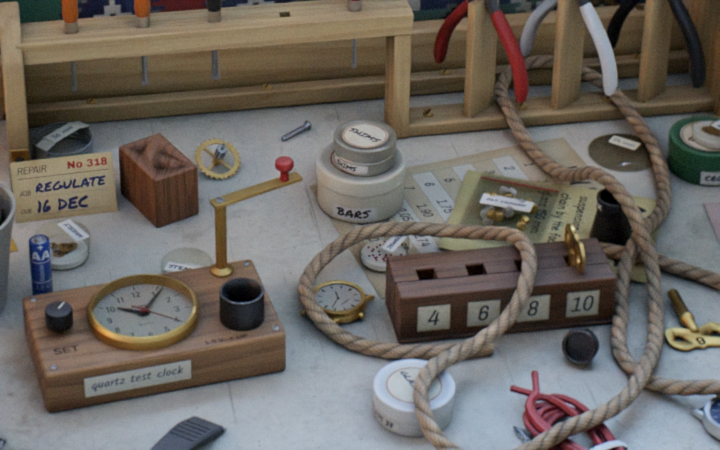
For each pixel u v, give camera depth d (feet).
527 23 5.357
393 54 5.187
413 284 4.544
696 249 4.872
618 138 5.242
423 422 4.215
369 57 5.469
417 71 5.511
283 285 4.762
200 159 5.159
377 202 4.945
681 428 4.316
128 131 5.350
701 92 5.419
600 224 4.843
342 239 4.773
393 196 4.968
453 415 4.357
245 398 4.411
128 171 5.018
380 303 4.699
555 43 5.266
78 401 4.372
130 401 4.406
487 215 4.910
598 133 5.321
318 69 5.464
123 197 5.084
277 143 5.293
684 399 4.397
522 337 4.586
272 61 5.432
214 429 4.281
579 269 4.567
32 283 4.692
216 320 4.478
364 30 5.128
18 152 5.122
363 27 5.124
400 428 4.293
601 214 4.834
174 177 4.925
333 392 4.426
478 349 4.424
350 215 4.959
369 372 4.484
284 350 4.458
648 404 4.384
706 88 5.436
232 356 4.427
